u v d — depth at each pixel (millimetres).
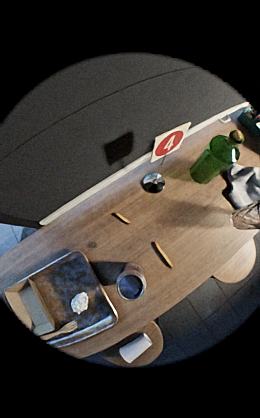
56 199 321
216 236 418
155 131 324
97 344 353
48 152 199
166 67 178
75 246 413
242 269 667
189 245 413
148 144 359
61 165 240
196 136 494
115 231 423
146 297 383
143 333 609
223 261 402
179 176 460
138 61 150
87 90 154
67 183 296
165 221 429
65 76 123
